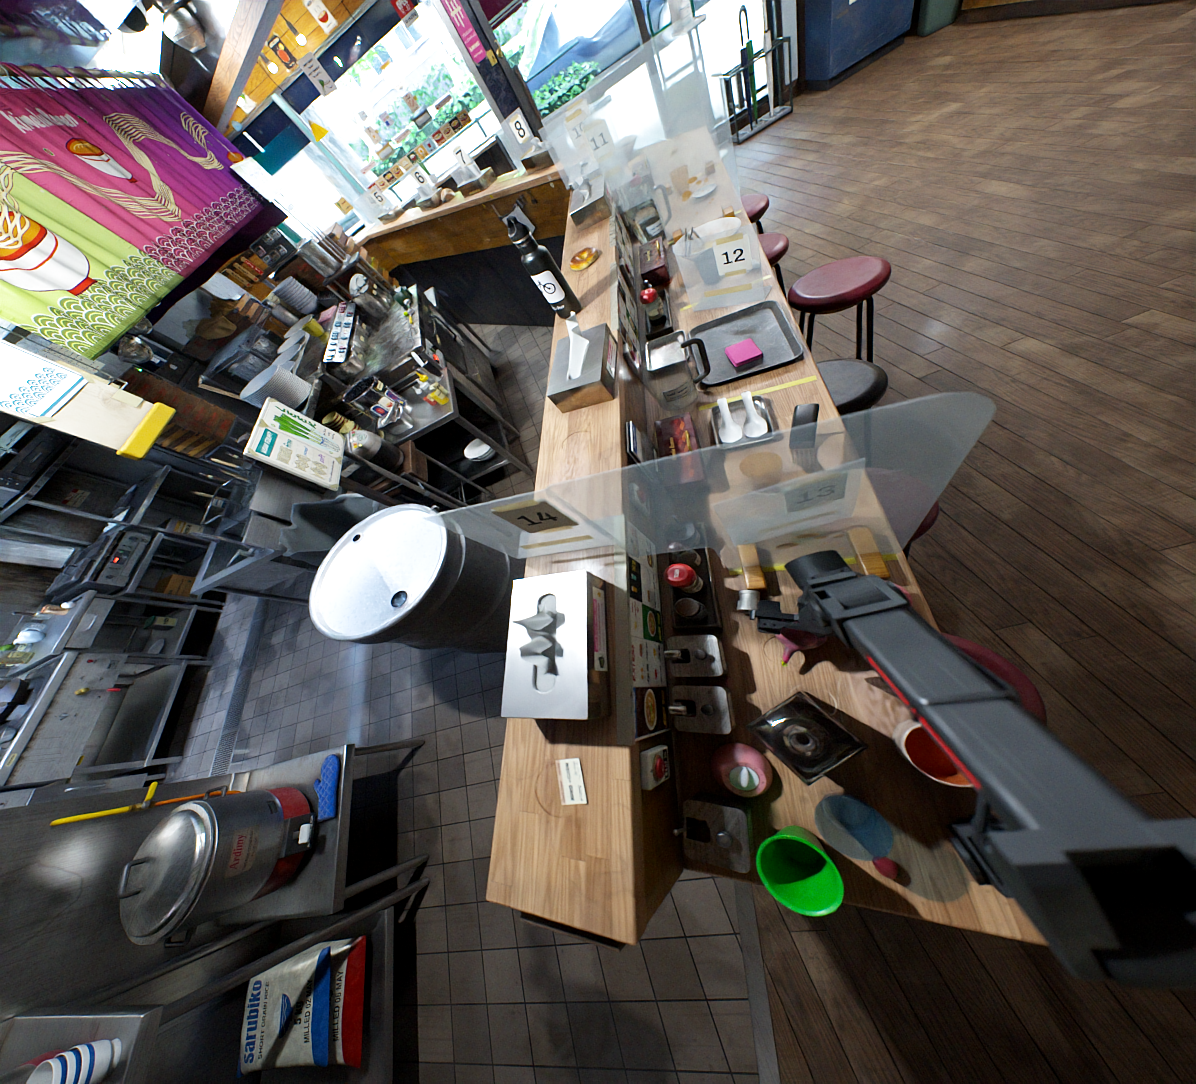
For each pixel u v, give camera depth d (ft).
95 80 5.208
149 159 5.131
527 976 4.159
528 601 1.939
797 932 3.494
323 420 7.422
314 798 4.864
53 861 3.980
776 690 2.031
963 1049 2.866
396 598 4.025
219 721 8.700
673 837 1.820
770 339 3.267
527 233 3.004
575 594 1.840
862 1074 2.995
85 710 7.829
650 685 1.963
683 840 1.891
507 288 10.458
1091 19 7.772
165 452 11.936
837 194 8.504
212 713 8.964
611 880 1.419
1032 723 0.758
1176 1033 2.567
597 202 4.291
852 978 3.254
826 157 9.397
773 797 1.826
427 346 7.333
